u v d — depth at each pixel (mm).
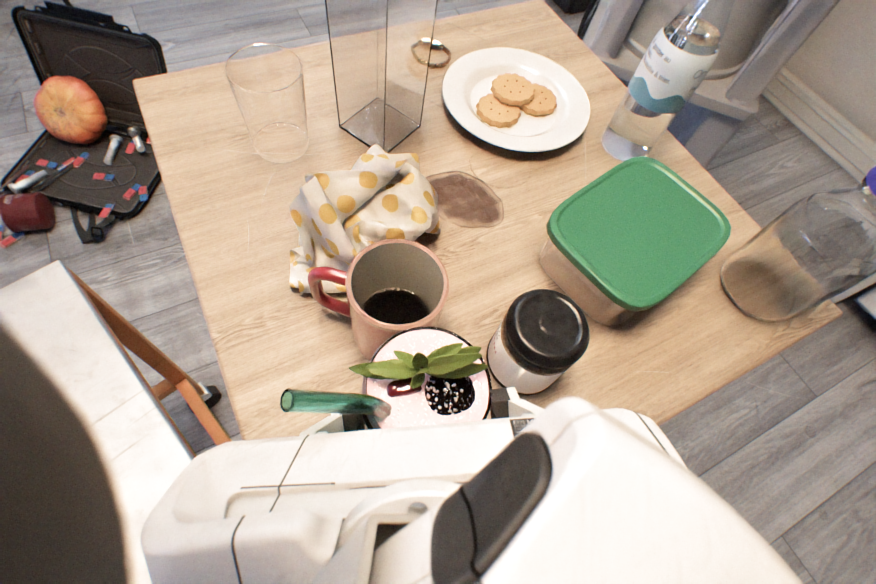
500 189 519
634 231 431
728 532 81
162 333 1156
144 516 446
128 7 1747
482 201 507
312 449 194
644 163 476
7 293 538
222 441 861
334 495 169
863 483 1160
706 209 454
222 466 188
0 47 1574
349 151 522
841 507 1125
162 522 149
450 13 1952
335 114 548
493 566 75
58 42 1286
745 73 998
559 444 83
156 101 528
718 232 442
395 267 389
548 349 338
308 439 202
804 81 1789
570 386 414
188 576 139
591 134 579
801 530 1089
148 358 784
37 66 1324
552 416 91
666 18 1010
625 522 76
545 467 81
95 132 1349
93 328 529
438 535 90
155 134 504
